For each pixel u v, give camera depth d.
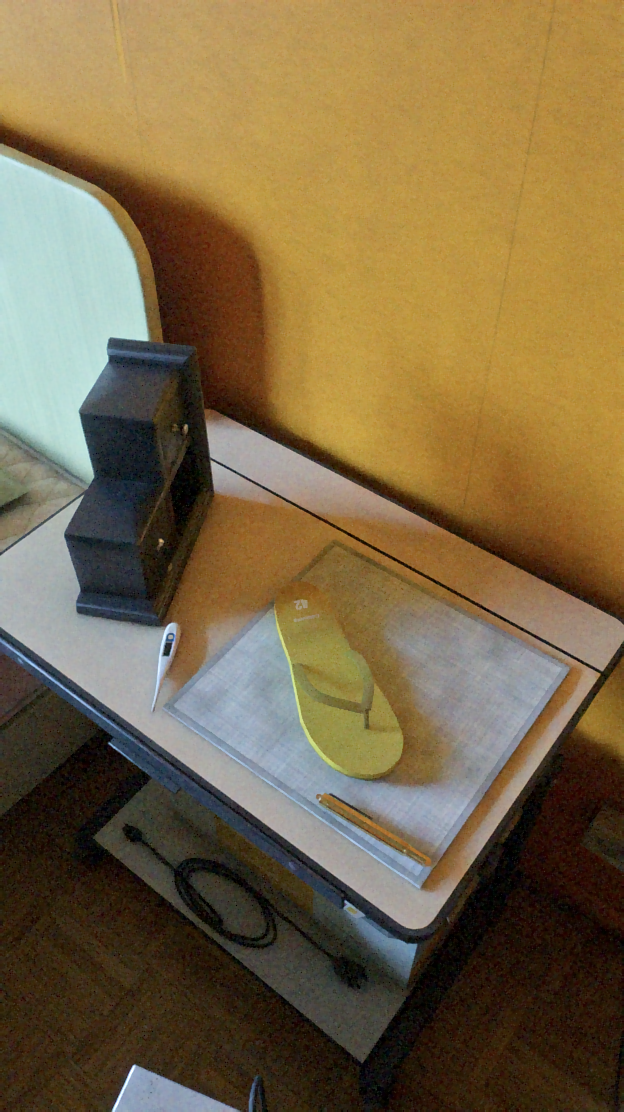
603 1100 1.421
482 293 0.979
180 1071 1.446
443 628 1.065
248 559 1.144
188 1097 0.820
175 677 1.023
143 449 1.027
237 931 1.480
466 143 0.887
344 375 1.189
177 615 1.083
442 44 0.843
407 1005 1.424
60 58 1.169
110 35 1.092
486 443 1.104
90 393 1.027
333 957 1.442
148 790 1.649
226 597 1.102
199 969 1.551
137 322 1.211
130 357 1.058
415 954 1.307
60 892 1.640
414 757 0.950
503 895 1.540
